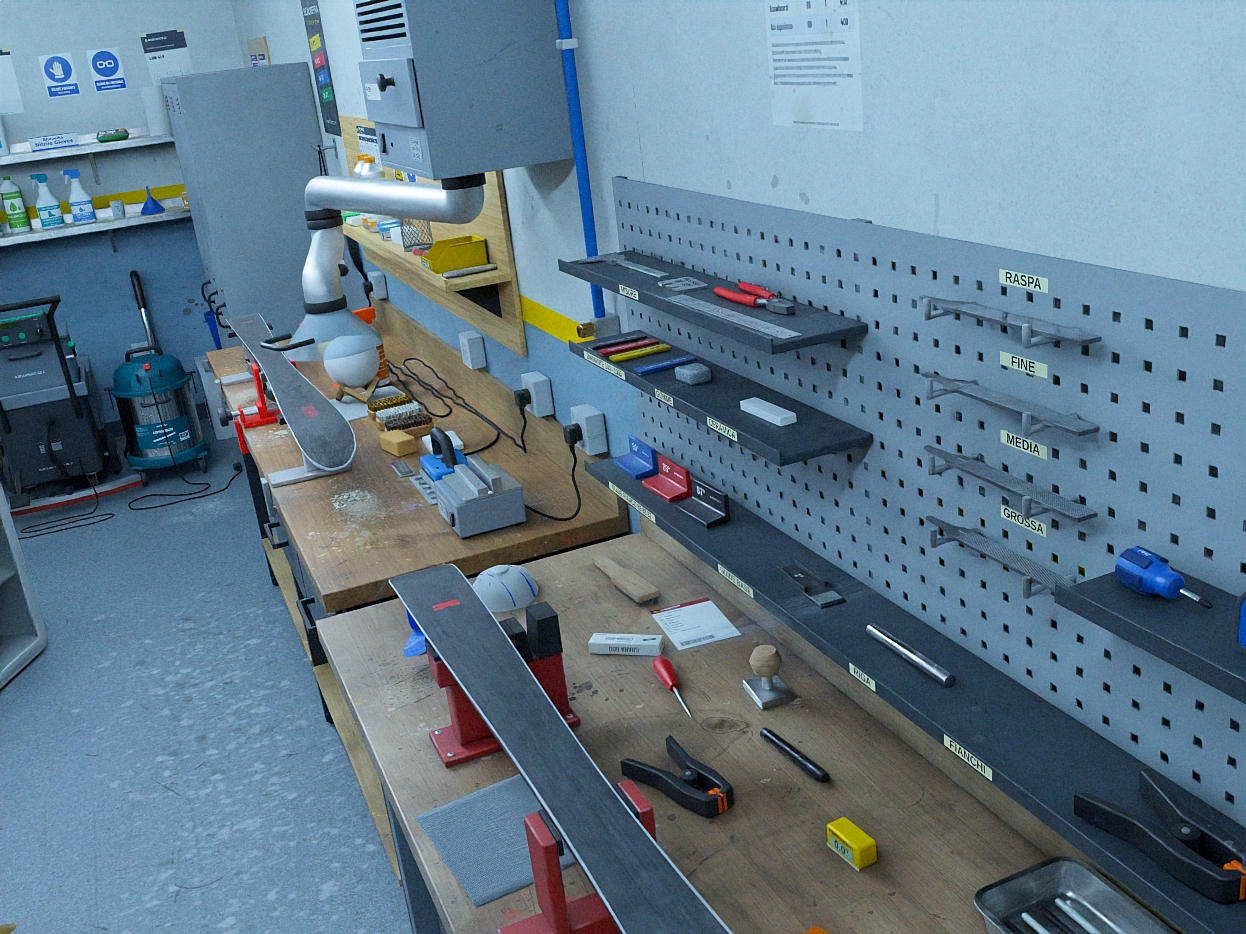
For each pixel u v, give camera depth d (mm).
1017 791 1182
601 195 2217
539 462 2826
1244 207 969
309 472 2904
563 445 2709
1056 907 1311
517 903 1414
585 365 2516
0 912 2946
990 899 1294
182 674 3994
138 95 6230
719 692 1798
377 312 4404
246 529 5158
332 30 4083
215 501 5530
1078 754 1228
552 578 2230
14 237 5936
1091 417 1160
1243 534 1026
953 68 1250
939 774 1554
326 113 4531
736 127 1697
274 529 5122
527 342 2856
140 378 5677
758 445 1524
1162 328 1054
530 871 1463
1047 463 1234
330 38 4145
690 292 1743
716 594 2096
